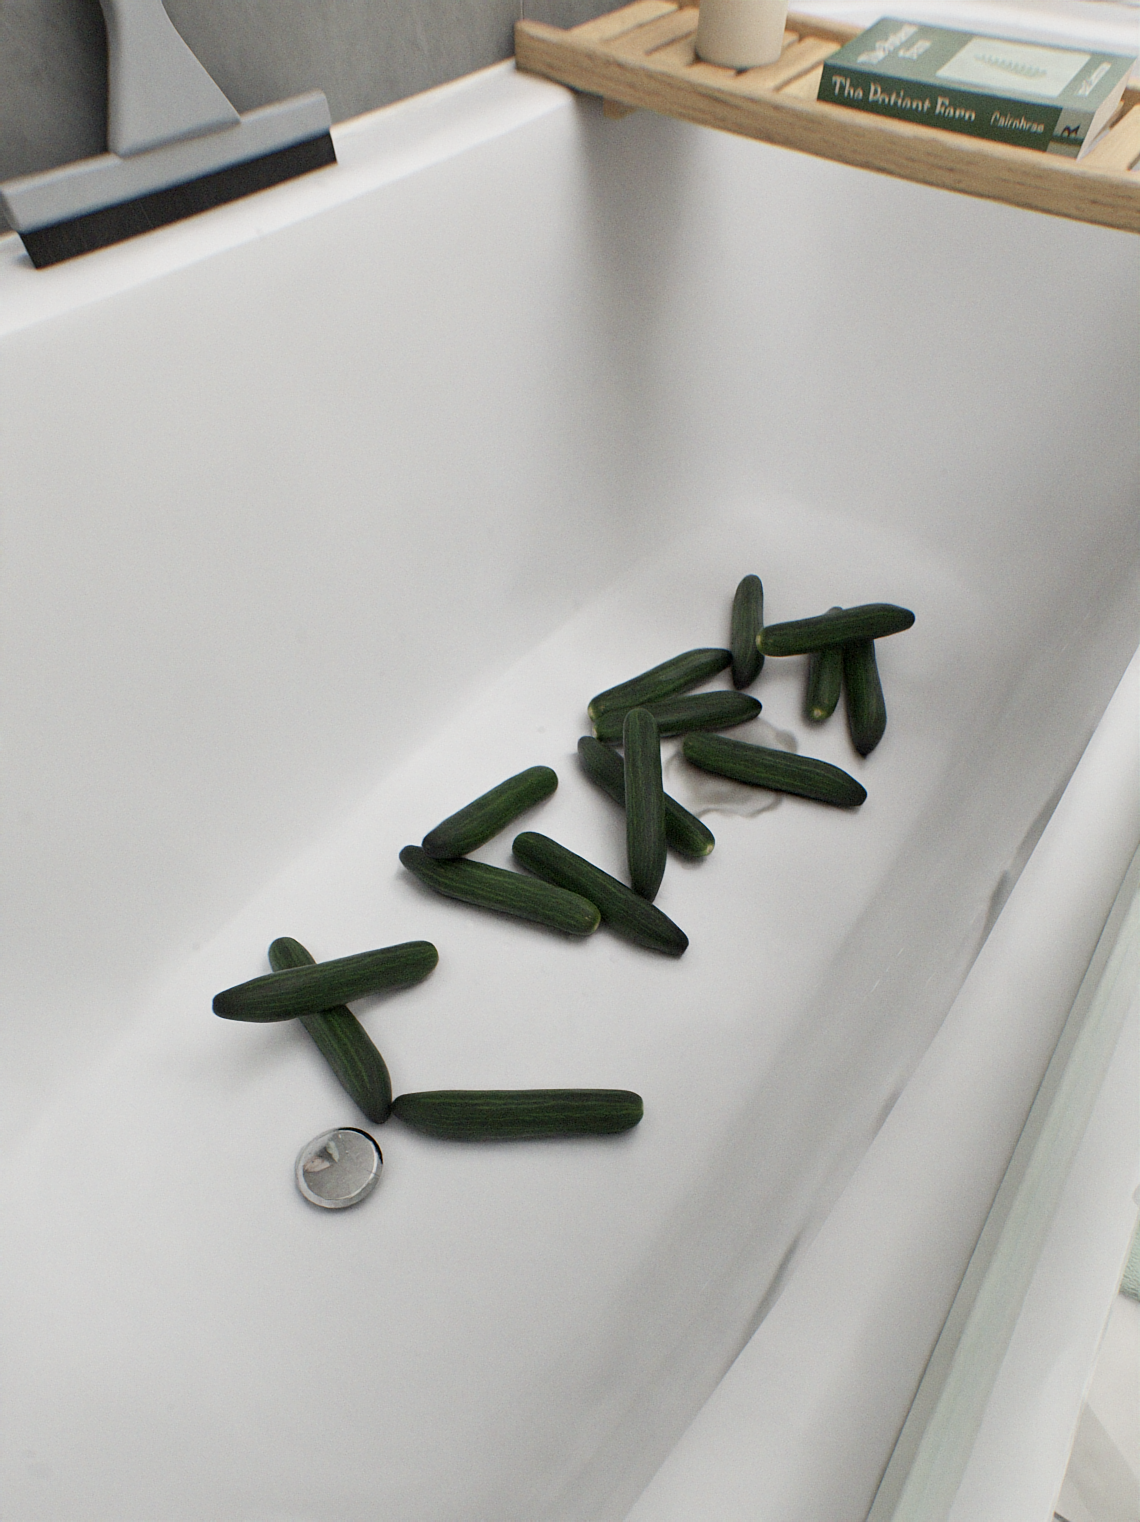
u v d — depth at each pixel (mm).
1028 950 270
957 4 863
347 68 609
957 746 912
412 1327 585
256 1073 683
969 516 1062
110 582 552
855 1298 211
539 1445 482
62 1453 458
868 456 1088
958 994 267
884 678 984
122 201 500
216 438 569
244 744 700
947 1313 209
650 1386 322
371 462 685
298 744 748
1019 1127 237
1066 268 917
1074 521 977
